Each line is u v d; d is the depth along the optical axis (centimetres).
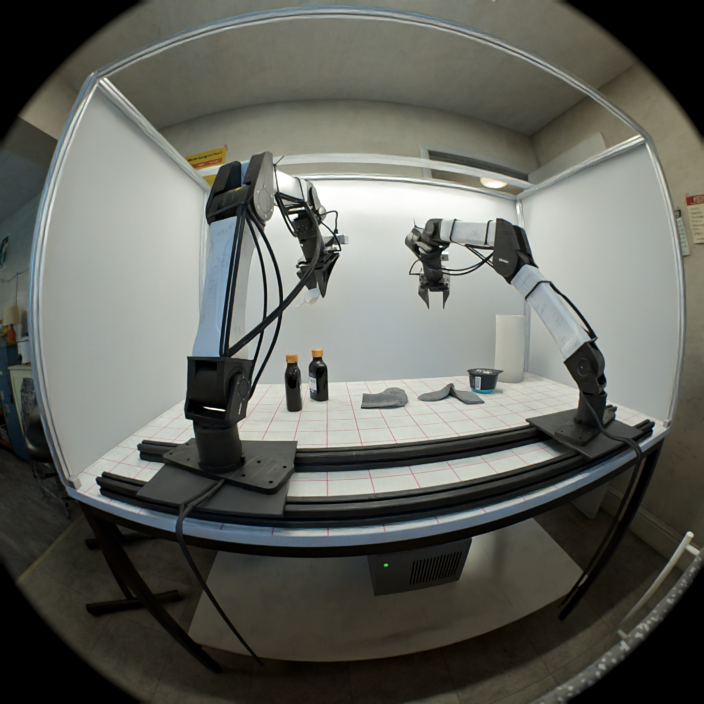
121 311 48.5
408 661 49.2
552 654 33.3
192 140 123.9
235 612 53.2
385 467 43.5
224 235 35.1
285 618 54.4
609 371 60.9
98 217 35.5
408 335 101.7
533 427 46.4
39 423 53.6
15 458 102.6
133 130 36.4
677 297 33.0
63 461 25.5
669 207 27.9
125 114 30.7
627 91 42.7
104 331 42.6
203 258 90.3
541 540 74.6
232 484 31.7
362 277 97.8
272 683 38.2
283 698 32.7
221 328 31.9
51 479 90.1
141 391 56.1
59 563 49.3
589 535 84.5
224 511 26.6
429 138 137.0
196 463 34.4
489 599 55.4
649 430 34.9
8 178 61.5
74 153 22.0
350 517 30.0
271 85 107.8
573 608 45.1
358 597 64.5
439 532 29.5
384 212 95.2
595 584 54.1
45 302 24.9
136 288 53.9
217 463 32.7
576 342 40.7
